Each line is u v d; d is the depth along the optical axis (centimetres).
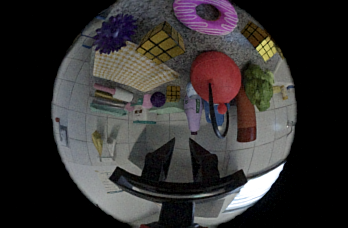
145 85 31.2
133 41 11.1
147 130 75.9
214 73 11.6
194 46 13.9
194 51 15.5
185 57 18.0
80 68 20.3
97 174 23.7
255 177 13.9
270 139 17.3
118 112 39.5
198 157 8.0
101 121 42.2
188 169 44.2
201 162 6.8
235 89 12.0
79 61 16.2
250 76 13.7
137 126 70.1
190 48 14.7
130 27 5.1
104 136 42.3
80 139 22.4
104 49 5.3
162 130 65.1
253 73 11.9
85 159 20.3
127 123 62.0
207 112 35.5
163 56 11.5
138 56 15.8
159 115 69.3
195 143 11.7
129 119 64.1
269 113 21.2
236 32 6.0
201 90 15.3
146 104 41.6
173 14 5.7
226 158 34.9
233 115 37.7
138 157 61.4
